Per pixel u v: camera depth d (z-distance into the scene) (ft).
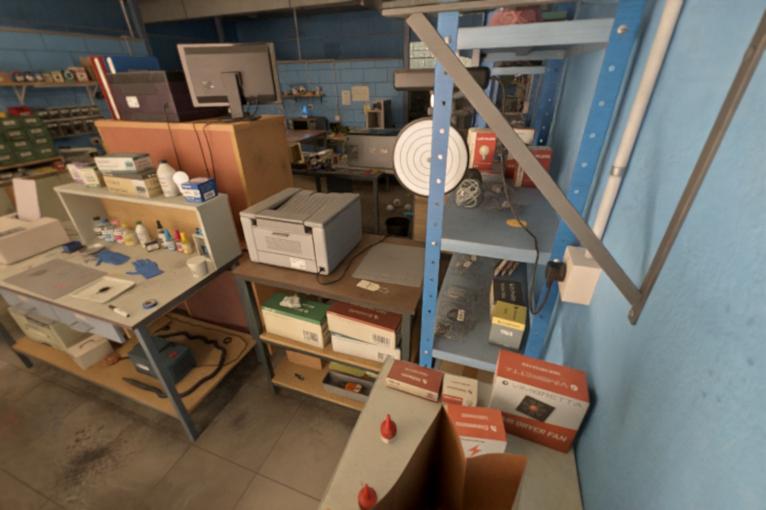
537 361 1.698
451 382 1.966
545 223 2.638
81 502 4.678
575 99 3.166
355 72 16.776
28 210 6.186
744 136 0.853
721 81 0.984
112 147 6.293
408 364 2.105
